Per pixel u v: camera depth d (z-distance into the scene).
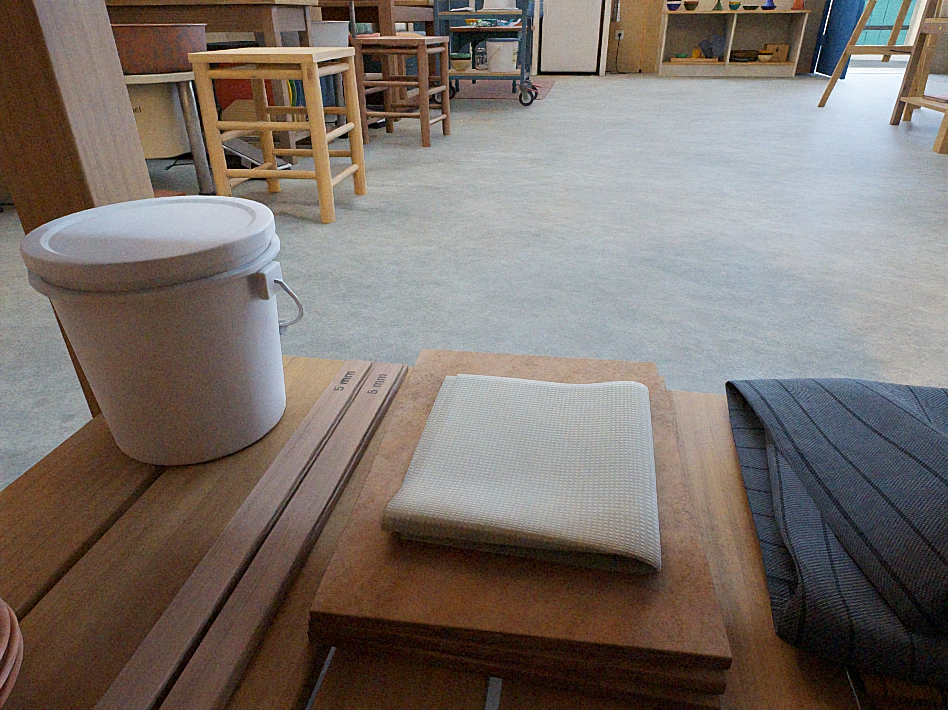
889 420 0.437
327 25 2.681
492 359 0.569
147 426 0.458
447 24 4.185
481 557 0.360
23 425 0.891
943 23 2.849
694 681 0.305
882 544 0.352
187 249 0.406
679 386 0.973
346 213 1.850
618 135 3.033
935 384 0.974
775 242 1.588
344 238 1.640
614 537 0.352
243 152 2.232
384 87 2.982
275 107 1.954
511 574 0.349
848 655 0.313
